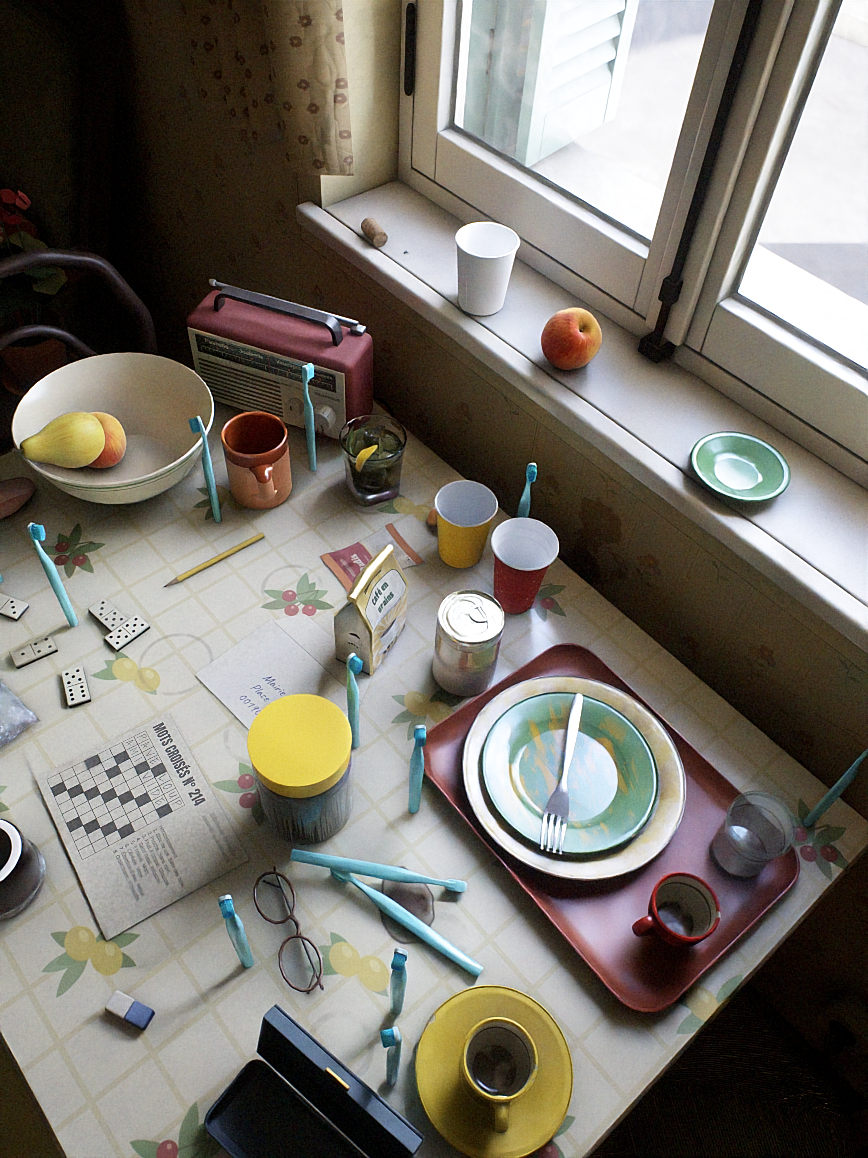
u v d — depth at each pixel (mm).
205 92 1266
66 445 1116
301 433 1321
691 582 1113
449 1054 819
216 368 1277
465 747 990
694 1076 1100
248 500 1211
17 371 1574
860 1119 1056
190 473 1261
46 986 848
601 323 1190
